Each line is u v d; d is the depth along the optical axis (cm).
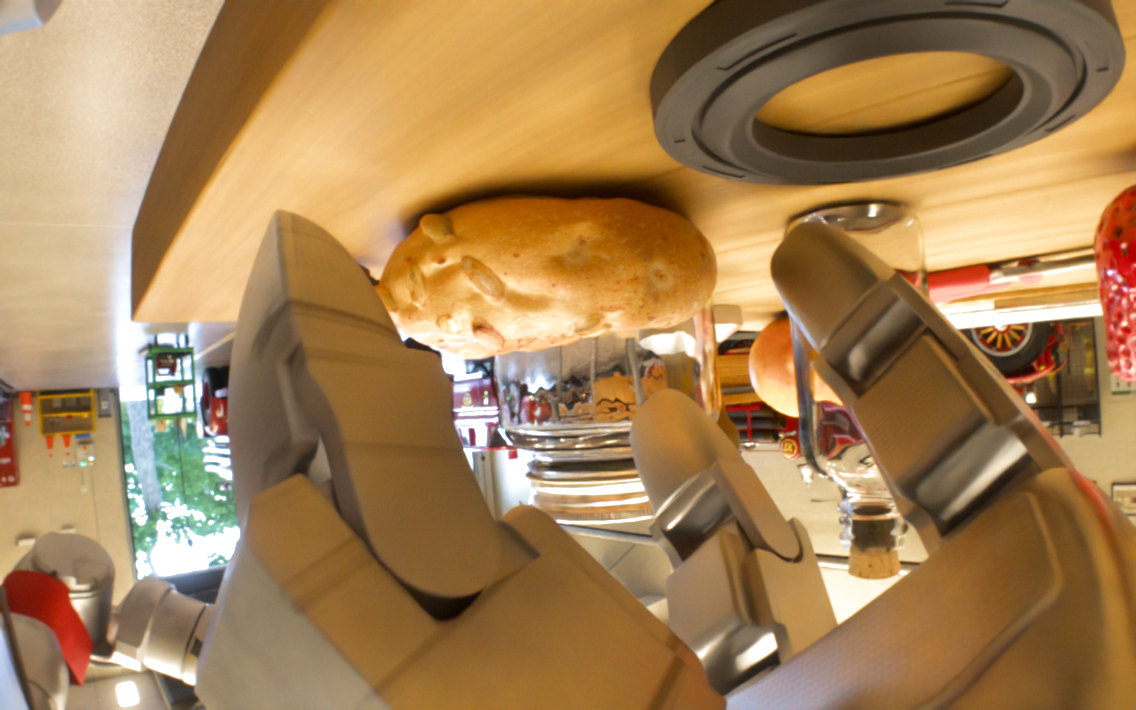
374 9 6.2
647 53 7.9
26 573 31.8
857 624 7.8
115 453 1193.6
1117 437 771.2
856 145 10.6
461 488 5.0
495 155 11.2
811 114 10.0
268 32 7.8
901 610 7.2
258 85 8.1
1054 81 6.6
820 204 15.7
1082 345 805.1
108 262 291.7
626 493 23.5
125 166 183.8
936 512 9.8
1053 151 11.3
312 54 7.0
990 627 5.5
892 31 6.0
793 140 10.4
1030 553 5.8
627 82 8.7
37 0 21.3
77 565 34.9
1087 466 805.3
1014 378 577.3
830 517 1134.0
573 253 12.7
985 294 36.8
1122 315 11.6
